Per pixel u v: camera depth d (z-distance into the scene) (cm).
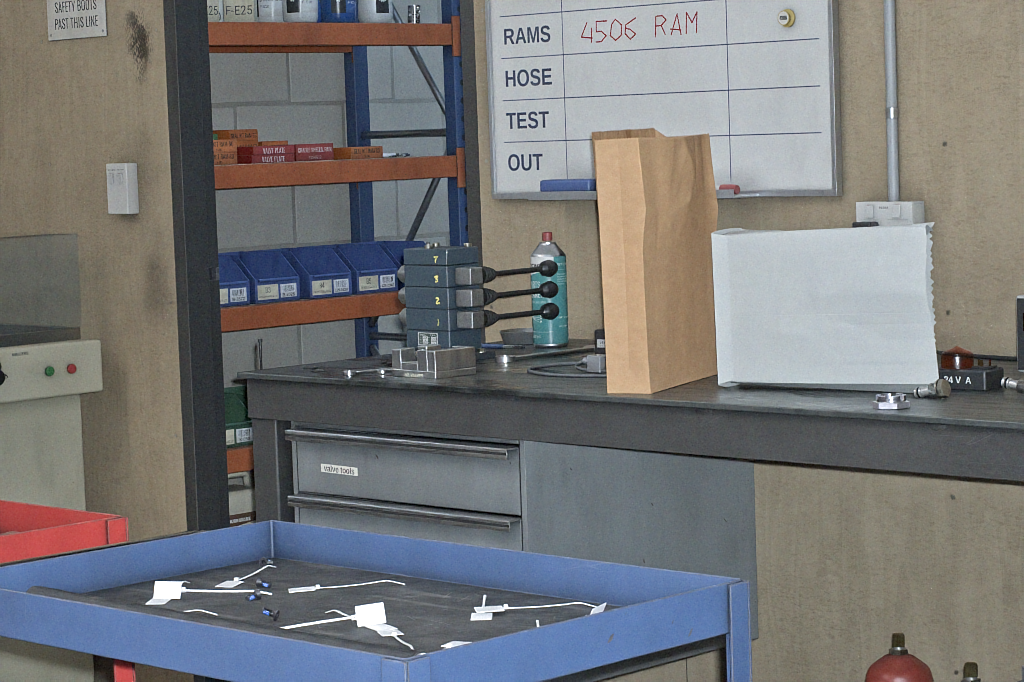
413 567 278.6
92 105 590.1
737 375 383.6
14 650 573.3
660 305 385.5
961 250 425.8
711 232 405.1
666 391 384.1
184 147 569.5
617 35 473.5
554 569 263.6
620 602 257.5
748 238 380.7
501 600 262.8
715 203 405.5
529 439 394.6
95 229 593.2
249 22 645.2
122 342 589.4
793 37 445.0
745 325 382.0
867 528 444.1
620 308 382.8
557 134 486.2
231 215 702.6
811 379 375.7
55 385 571.9
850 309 369.8
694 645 430.9
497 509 405.0
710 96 459.1
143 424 586.4
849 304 369.8
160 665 237.8
